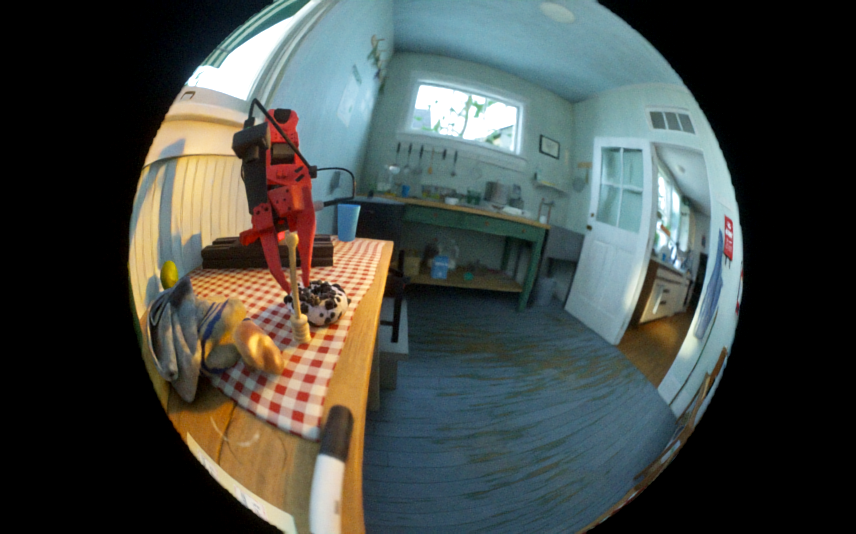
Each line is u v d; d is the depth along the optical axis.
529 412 0.898
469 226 1.756
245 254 0.306
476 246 2.506
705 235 1.618
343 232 0.592
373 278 0.394
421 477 0.523
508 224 1.787
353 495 0.061
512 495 0.404
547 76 1.631
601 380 1.071
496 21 0.863
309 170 0.208
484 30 1.074
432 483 0.497
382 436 0.705
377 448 0.635
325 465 0.070
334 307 0.234
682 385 0.418
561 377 1.164
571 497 0.269
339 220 0.581
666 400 0.536
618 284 1.545
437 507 0.371
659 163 1.793
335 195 1.406
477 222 1.753
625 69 0.593
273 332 0.192
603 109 1.493
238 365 0.124
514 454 0.639
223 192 0.330
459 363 1.285
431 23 1.054
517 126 2.203
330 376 0.164
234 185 0.374
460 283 1.961
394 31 1.198
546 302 2.290
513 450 0.664
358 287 0.349
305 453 0.081
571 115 2.101
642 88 0.651
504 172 2.289
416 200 1.613
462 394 1.032
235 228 0.424
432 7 0.758
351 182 1.778
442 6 0.734
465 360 1.319
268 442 0.072
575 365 1.278
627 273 1.446
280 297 0.264
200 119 0.109
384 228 0.881
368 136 1.989
